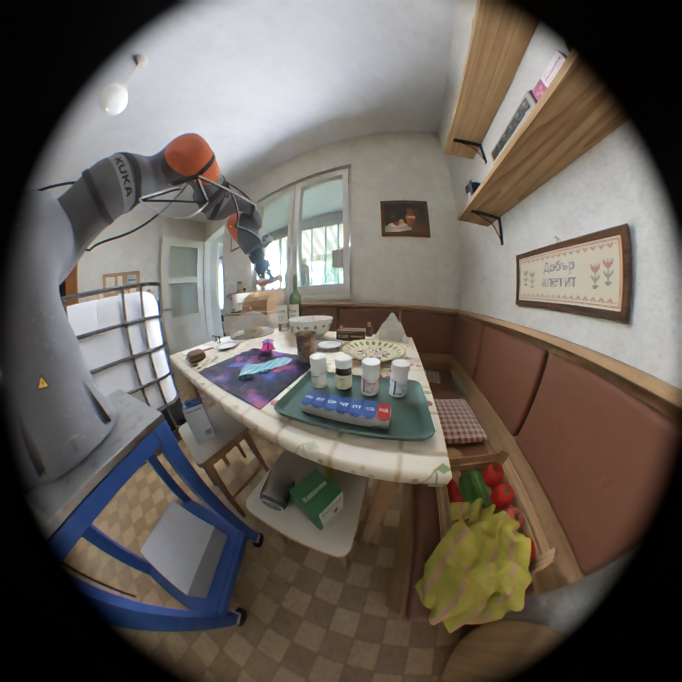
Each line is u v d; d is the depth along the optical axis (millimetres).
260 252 583
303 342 441
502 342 412
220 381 319
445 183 770
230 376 350
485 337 548
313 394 264
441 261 980
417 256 1036
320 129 739
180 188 166
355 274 1227
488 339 520
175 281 1460
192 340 1917
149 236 847
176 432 656
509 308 423
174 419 682
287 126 638
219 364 417
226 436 466
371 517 274
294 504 286
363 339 620
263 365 422
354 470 161
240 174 1083
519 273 325
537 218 169
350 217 1156
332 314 1286
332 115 588
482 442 398
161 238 1059
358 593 163
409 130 669
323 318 853
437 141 632
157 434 130
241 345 638
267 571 204
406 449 173
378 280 1180
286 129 670
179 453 171
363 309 1197
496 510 153
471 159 386
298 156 1060
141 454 80
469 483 243
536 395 208
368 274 1194
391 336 696
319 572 246
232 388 298
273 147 853
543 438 143
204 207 280
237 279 1690
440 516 205
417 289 1097
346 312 1244
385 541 375
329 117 608
